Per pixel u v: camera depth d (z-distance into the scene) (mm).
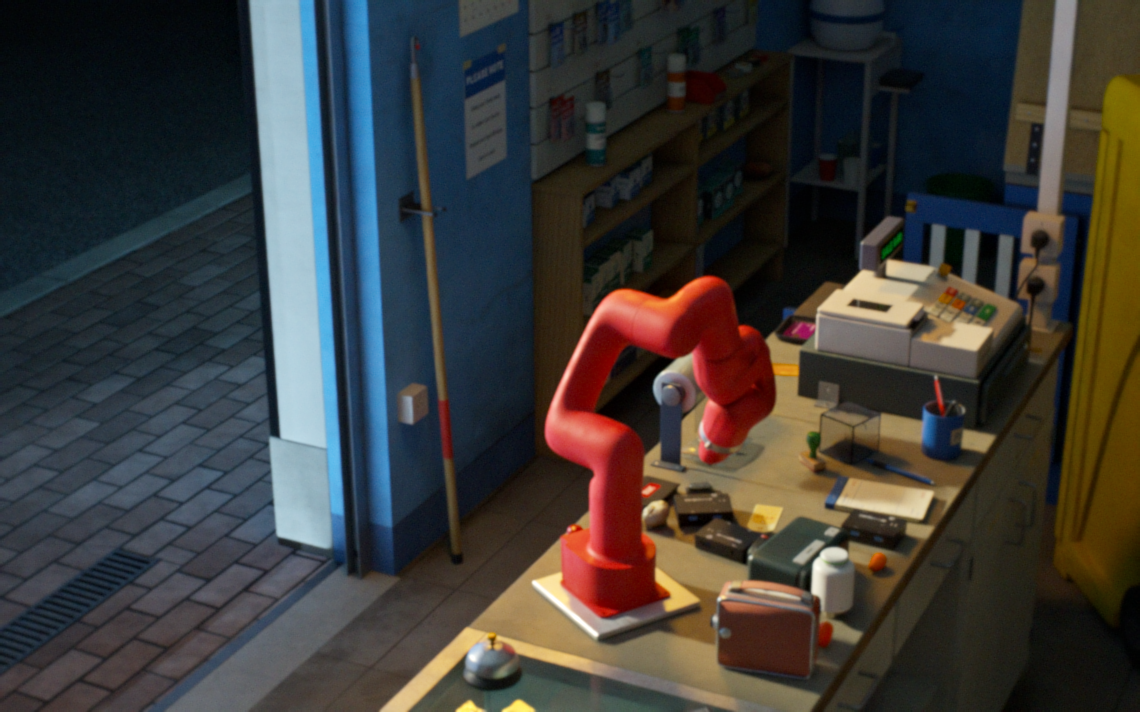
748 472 3388
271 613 4721
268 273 4712
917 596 3238
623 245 5617
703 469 3399
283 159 4568
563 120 5144
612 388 5601
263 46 4475
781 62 6354
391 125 4493
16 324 6444
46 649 4576
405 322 4715
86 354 6207
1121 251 4408
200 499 5281
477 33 4787
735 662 2799
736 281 6381
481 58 4823
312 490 4910
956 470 3390
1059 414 5113
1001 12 6782
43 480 5390
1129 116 4278
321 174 4533
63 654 4558
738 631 2778
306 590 4822
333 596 4798
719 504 3220
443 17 4622
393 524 4838
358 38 4347
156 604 4769
